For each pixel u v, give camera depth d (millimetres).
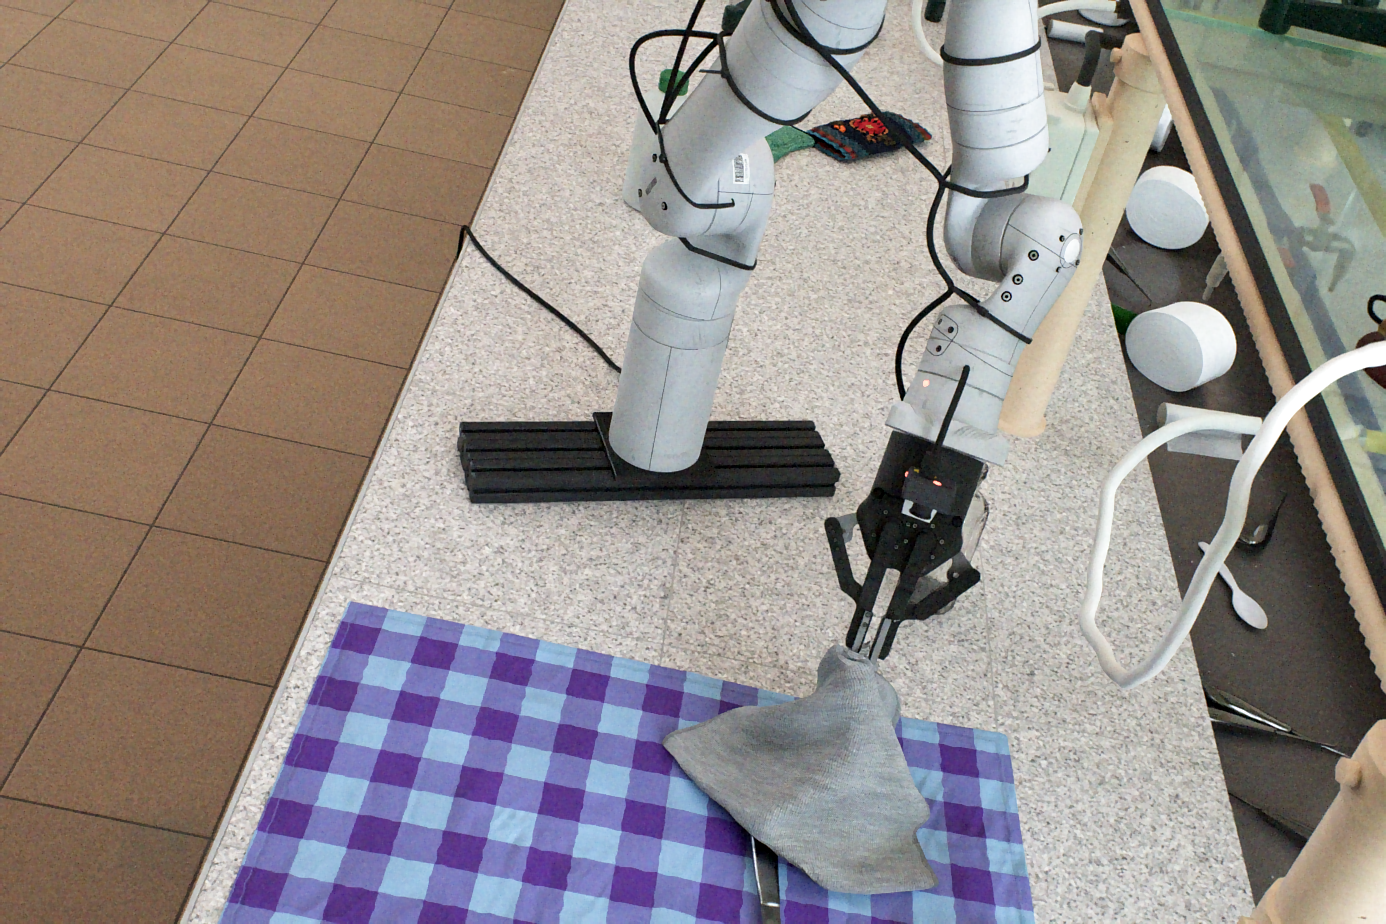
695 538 1529
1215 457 2006
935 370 1210
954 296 1997
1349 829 810
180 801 2266
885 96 2452
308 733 1250
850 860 1231
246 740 2374
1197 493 1935
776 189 2137
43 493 2711
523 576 1441
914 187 2220
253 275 3350
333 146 3852
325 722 1262
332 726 1260
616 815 1243
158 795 2267
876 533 1229
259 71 4089
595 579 1456
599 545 1494
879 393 1790
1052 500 1689
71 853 2165
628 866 1207
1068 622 1534
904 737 1369
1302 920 846
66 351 3029
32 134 3633
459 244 1938
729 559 1514
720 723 1330
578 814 1237
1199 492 1937
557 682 1344
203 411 2964
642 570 1478
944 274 1217
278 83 4057
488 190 1988
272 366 3113
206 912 1109
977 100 1135
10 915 2075
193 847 2209
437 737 1272
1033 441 1771
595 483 1528
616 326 1797
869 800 1229
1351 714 1663
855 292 1959
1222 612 1759
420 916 1137
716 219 1374
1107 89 2925
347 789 1214
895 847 1257
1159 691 1480
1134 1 1594
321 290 3353
